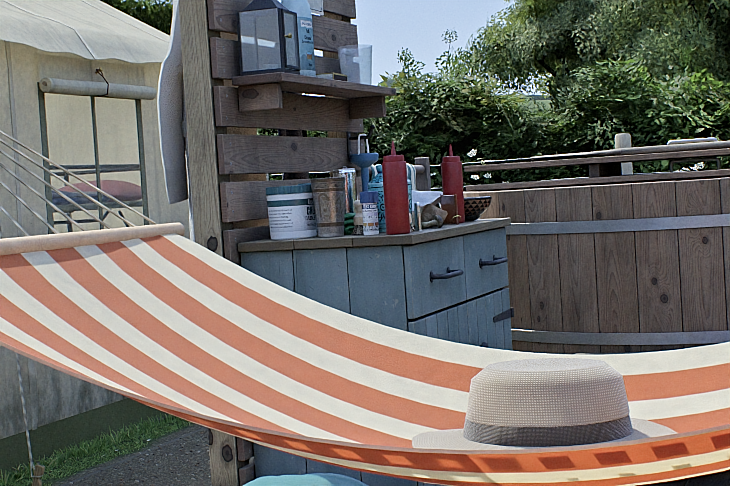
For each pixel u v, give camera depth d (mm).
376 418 1776
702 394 1741
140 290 1909
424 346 1971
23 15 5298
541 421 1509
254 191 3147
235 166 3058
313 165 3484
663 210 4086
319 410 1767
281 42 3034
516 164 5127
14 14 5242
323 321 2018
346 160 3703
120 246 2000
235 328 1933
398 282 2915
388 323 2929
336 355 1935
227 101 3035
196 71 3013
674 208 4073
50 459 5143
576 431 1503
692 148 4955
